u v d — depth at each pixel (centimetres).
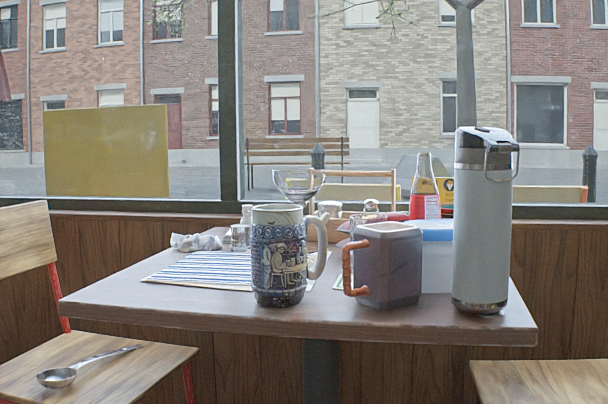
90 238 166.3
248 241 119.0
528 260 141.5
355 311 79.5
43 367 123.1
